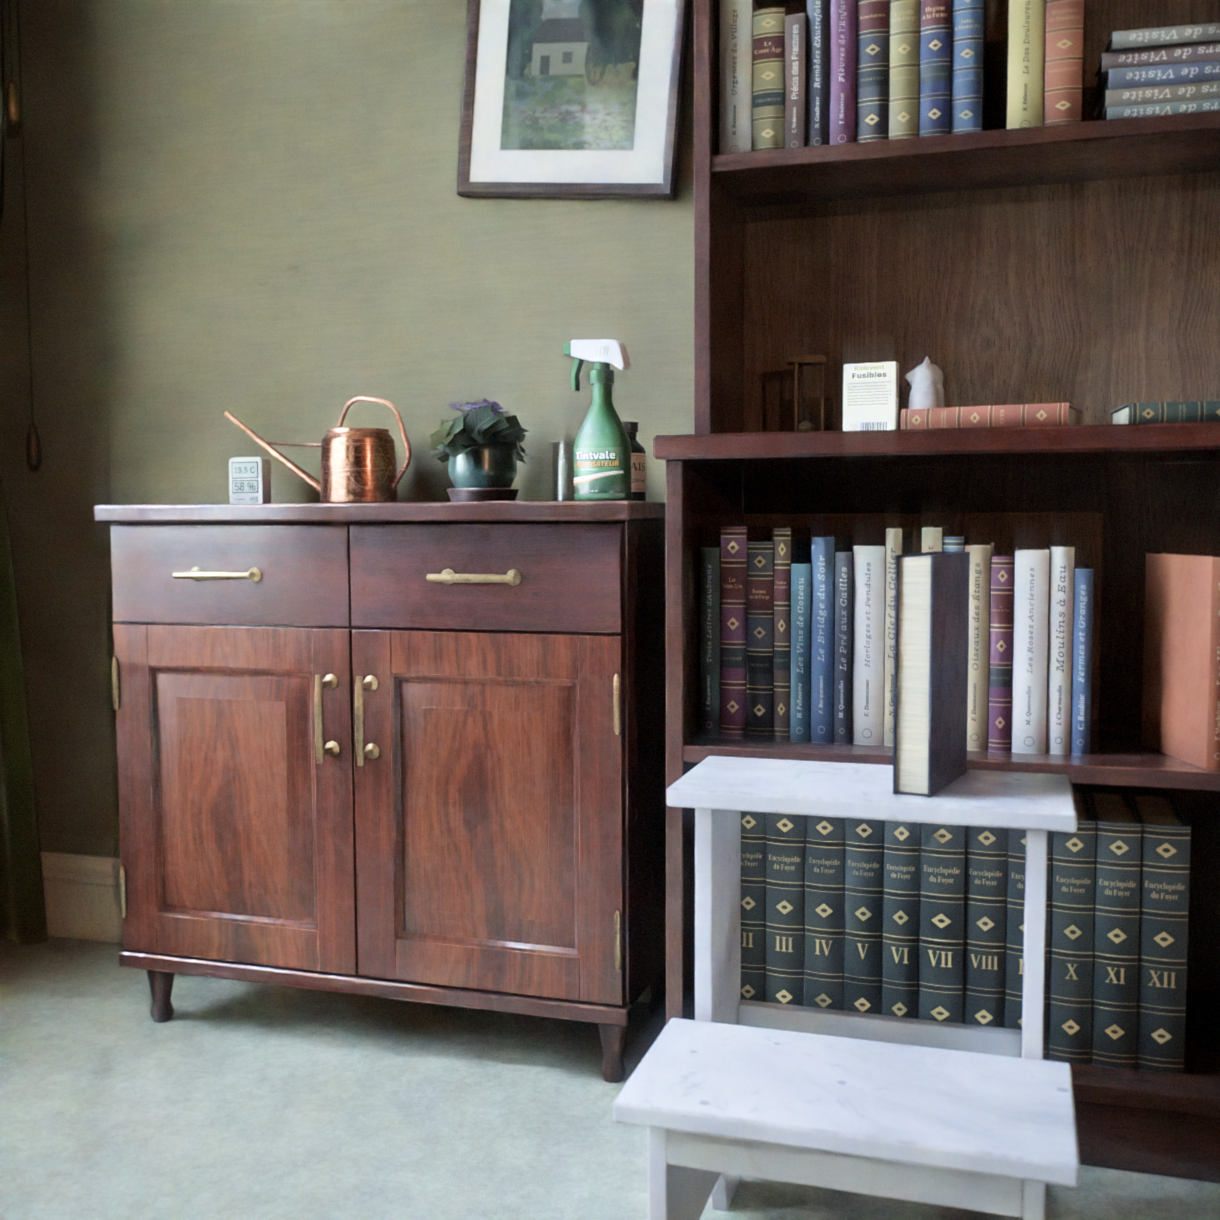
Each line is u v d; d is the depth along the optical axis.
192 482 2.303
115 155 2.304
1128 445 1.448
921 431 1.514
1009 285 1.841
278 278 2.223
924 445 1.514
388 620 1.809
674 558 1.632
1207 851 1.814
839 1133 1.121
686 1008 1.691
